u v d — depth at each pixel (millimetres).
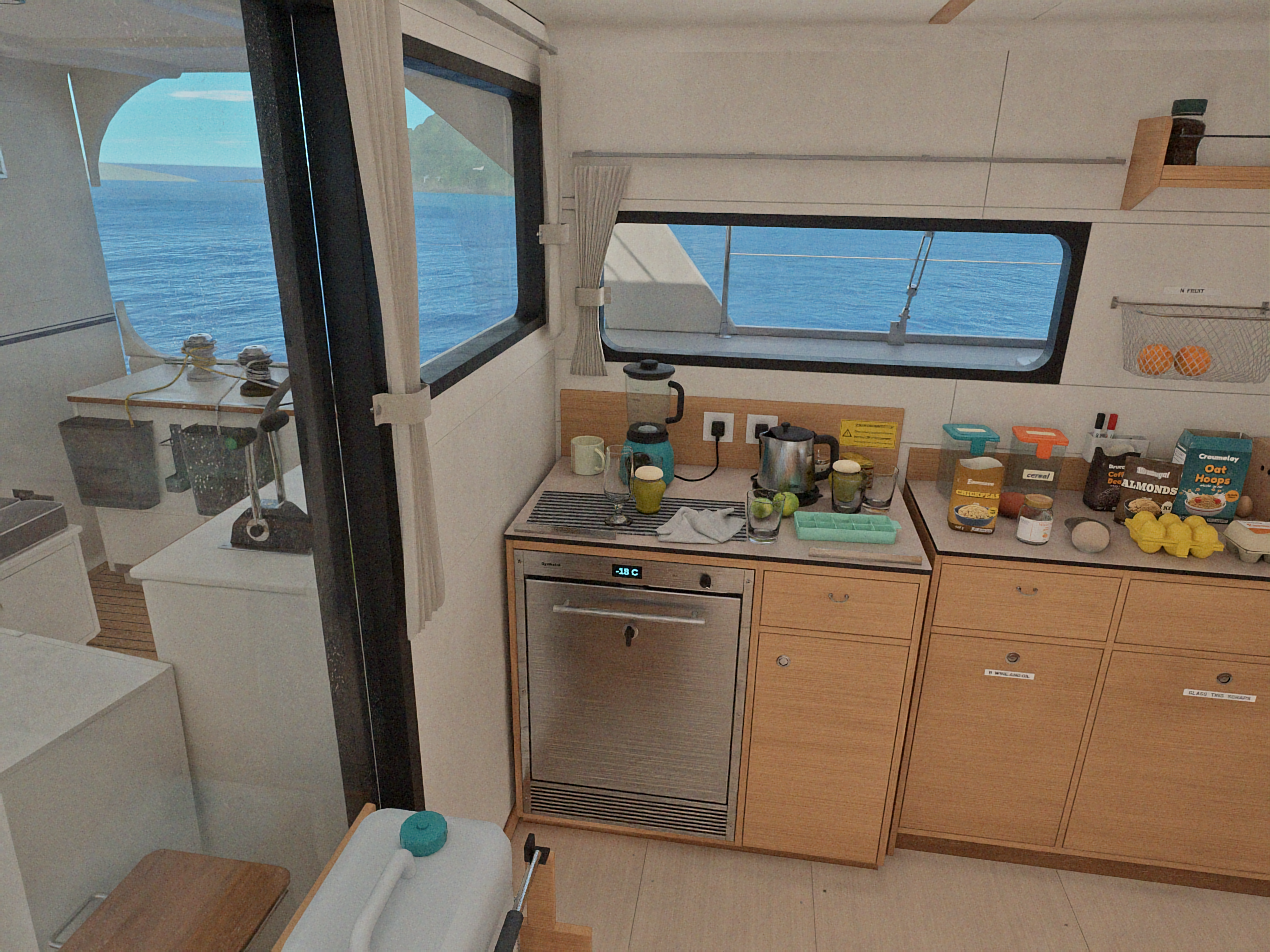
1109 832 2025
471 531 1716
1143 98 1880
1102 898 2038
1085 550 1835
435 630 1551
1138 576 1794
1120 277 2014
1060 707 1931
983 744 1997
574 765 2085
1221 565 1781
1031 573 1831
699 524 1871
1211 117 1871
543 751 2085
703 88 2020
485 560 1823
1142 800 1980
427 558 1399
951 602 1885
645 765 2049
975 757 2013
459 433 1605
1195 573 1758
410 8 1263
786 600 1834
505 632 2020
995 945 1909
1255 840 1968
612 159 2111
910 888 2058
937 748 2022
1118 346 2069
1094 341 2074
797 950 1888
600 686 1990
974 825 2081
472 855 1141
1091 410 2132
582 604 1919
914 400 2196
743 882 2067
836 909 1995
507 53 1729
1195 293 1998
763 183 2072
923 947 1901
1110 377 2097
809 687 1901
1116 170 1938
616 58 2028
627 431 2176
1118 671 1877
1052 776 1997
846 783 1975
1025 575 1834
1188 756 1921
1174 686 1867
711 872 2095
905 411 2210
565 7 1771
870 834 2014
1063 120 1920
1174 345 2047
